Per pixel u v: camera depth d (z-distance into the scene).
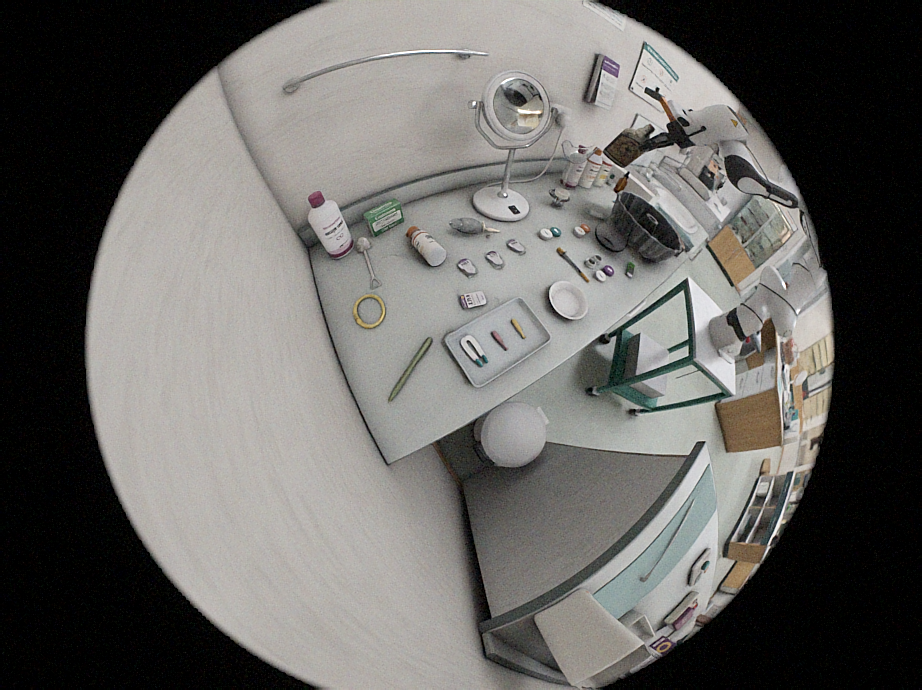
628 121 0.417
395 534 0.201
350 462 0.226
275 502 0.089
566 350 0.400
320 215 0.330
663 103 0.131
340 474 0.190
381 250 0.461
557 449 0.712
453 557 0.288
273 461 0.112
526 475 0.654
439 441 1.037
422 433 0.345
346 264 0.447
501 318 0.412
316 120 0.213
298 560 0.069
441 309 0.417
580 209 0.552
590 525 0.261
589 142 0.524
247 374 0.128
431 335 0.399
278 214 0.310
